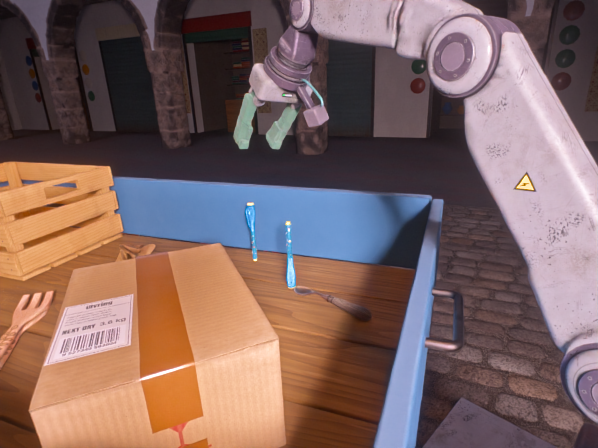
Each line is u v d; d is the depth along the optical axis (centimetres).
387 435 25.9
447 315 178.7
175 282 52.2
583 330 30.6
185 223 105.4
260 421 42.1
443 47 33.5
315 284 81.5
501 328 167.8
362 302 74.1
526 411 125.0
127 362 37.0
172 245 104.8
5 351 60.1
